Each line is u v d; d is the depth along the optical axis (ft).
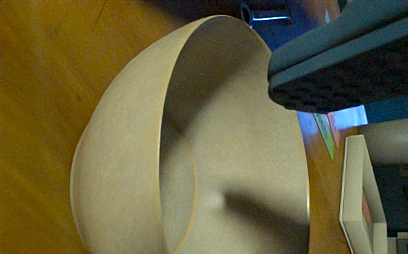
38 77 0.334
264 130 0.497
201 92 0.463
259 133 0.500
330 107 0.246
